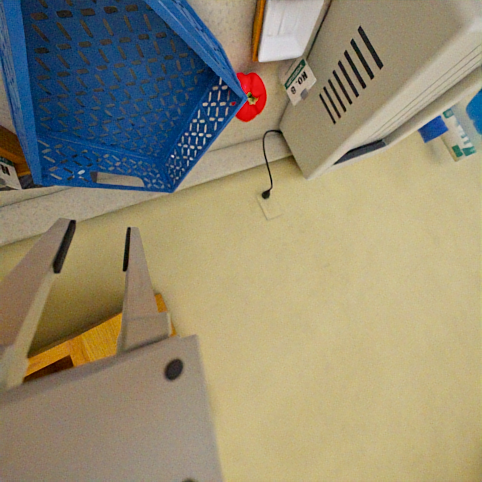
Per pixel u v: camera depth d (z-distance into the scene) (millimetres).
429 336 644
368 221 682
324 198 657
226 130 488
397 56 246
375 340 593
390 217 711
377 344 592
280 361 514
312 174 510
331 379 536
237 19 267
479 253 786
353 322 588
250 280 539
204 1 234
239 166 556
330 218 646
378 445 530
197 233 530
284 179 634
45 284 64
